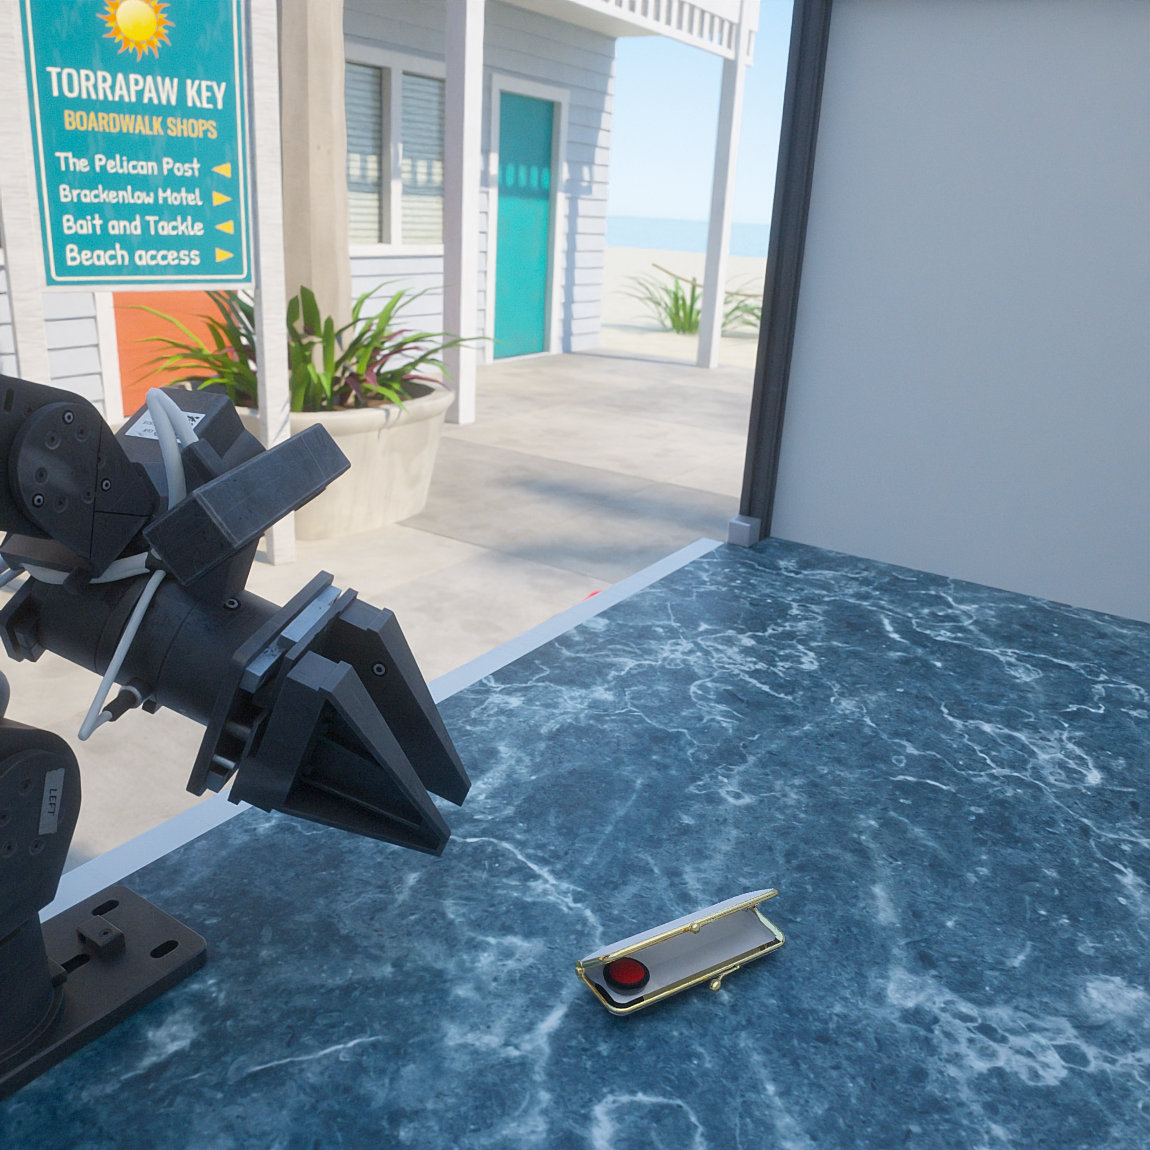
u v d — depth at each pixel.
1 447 0.346
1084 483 0.945
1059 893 0.546
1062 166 0.884
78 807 0.396
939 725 0.728
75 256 2.863
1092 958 0.496
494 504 4.382
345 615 0.455
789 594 0.968
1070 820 0.615
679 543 4.002
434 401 3.940
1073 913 0.529
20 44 2.616
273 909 0.503
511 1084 0.409
